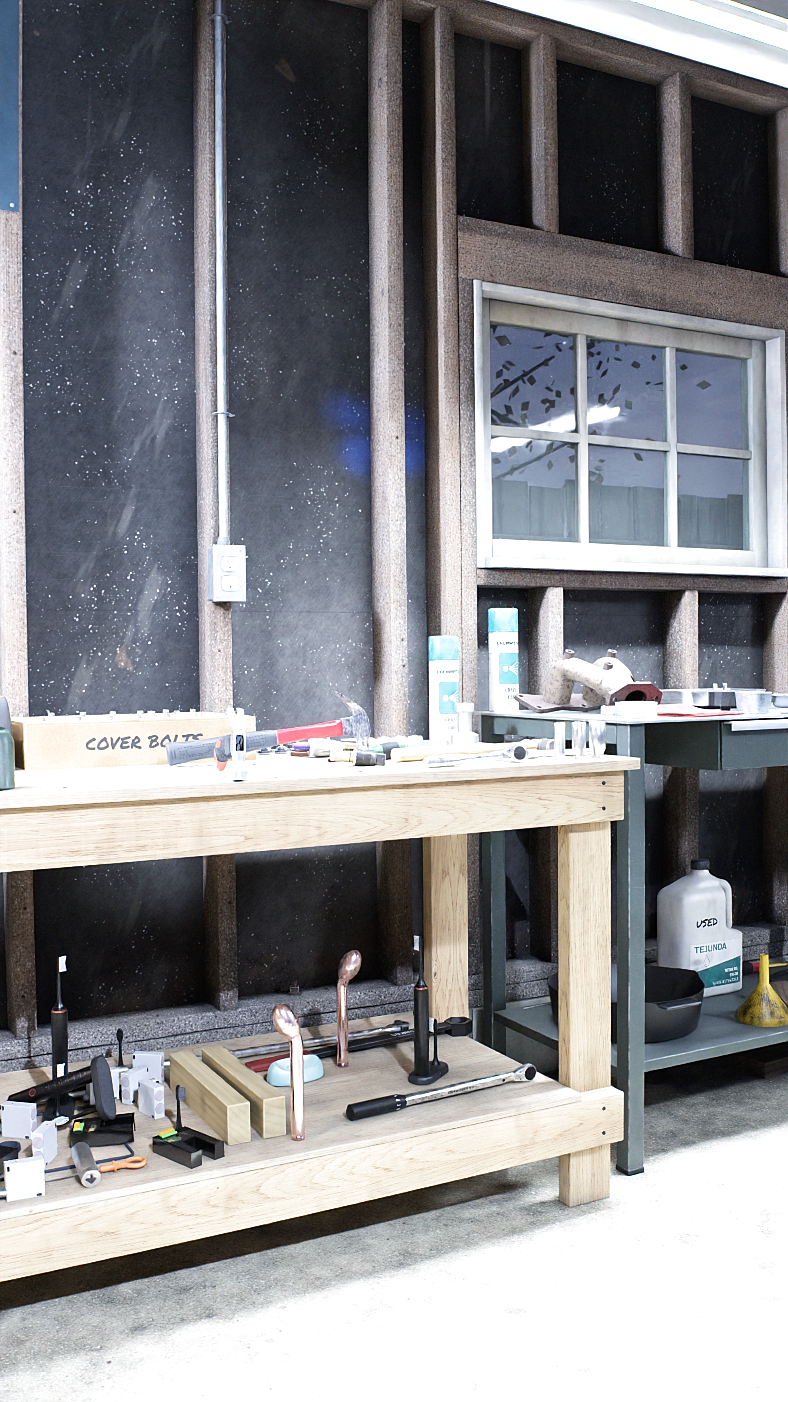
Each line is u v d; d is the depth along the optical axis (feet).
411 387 9.135
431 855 8.542
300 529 8.756
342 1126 6.577
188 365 8.337
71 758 6.745
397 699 8.818
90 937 8.134
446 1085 6.981
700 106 10.345
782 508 10.464
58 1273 6.413
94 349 8.042
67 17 7.888
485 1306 6.057
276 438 8.650
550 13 7.128
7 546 7.539
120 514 8.152
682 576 9.994
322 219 8.765
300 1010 8.531
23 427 7.565
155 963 8.344
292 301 8.673
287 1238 6.820
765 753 8.022
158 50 8.176
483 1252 6.630
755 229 10.670
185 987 8.447
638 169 10.058
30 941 7.664
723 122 10.468
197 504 8.381
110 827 5.729
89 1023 7.991
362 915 9.056
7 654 7.557
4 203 7.458
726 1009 8.916
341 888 8.973
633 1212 7.088
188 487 8.364
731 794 10.683
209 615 8.219
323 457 8.819
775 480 10.516
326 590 8.860
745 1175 7.569
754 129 10.636
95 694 8.108
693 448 10.226
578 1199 7.189
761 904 10.879
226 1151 6.244
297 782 6.088
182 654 8.375
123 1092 6.932
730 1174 7.590
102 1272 6.427
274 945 8.745
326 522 8.846
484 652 9.484
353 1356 5.617
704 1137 8.200
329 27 8.746
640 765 7.546
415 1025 7.246
